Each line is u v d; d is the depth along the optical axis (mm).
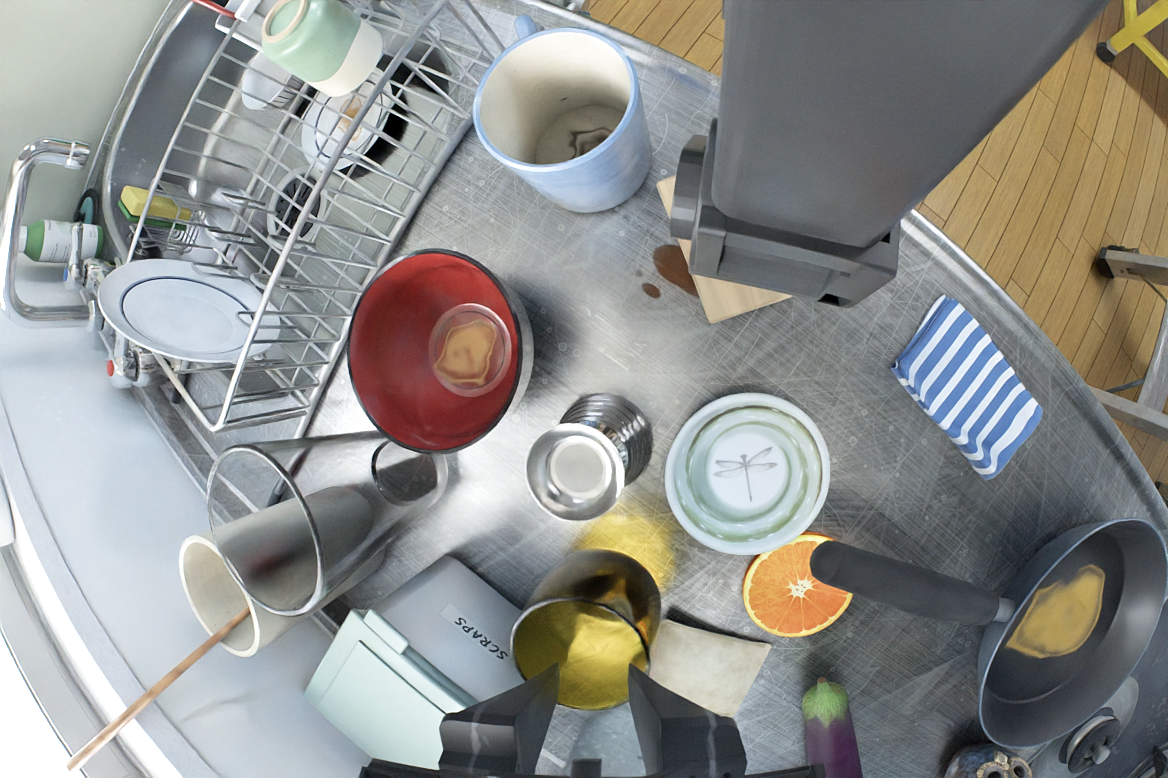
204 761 185
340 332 333
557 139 286
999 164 864
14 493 198
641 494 305
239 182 575
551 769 336
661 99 274
